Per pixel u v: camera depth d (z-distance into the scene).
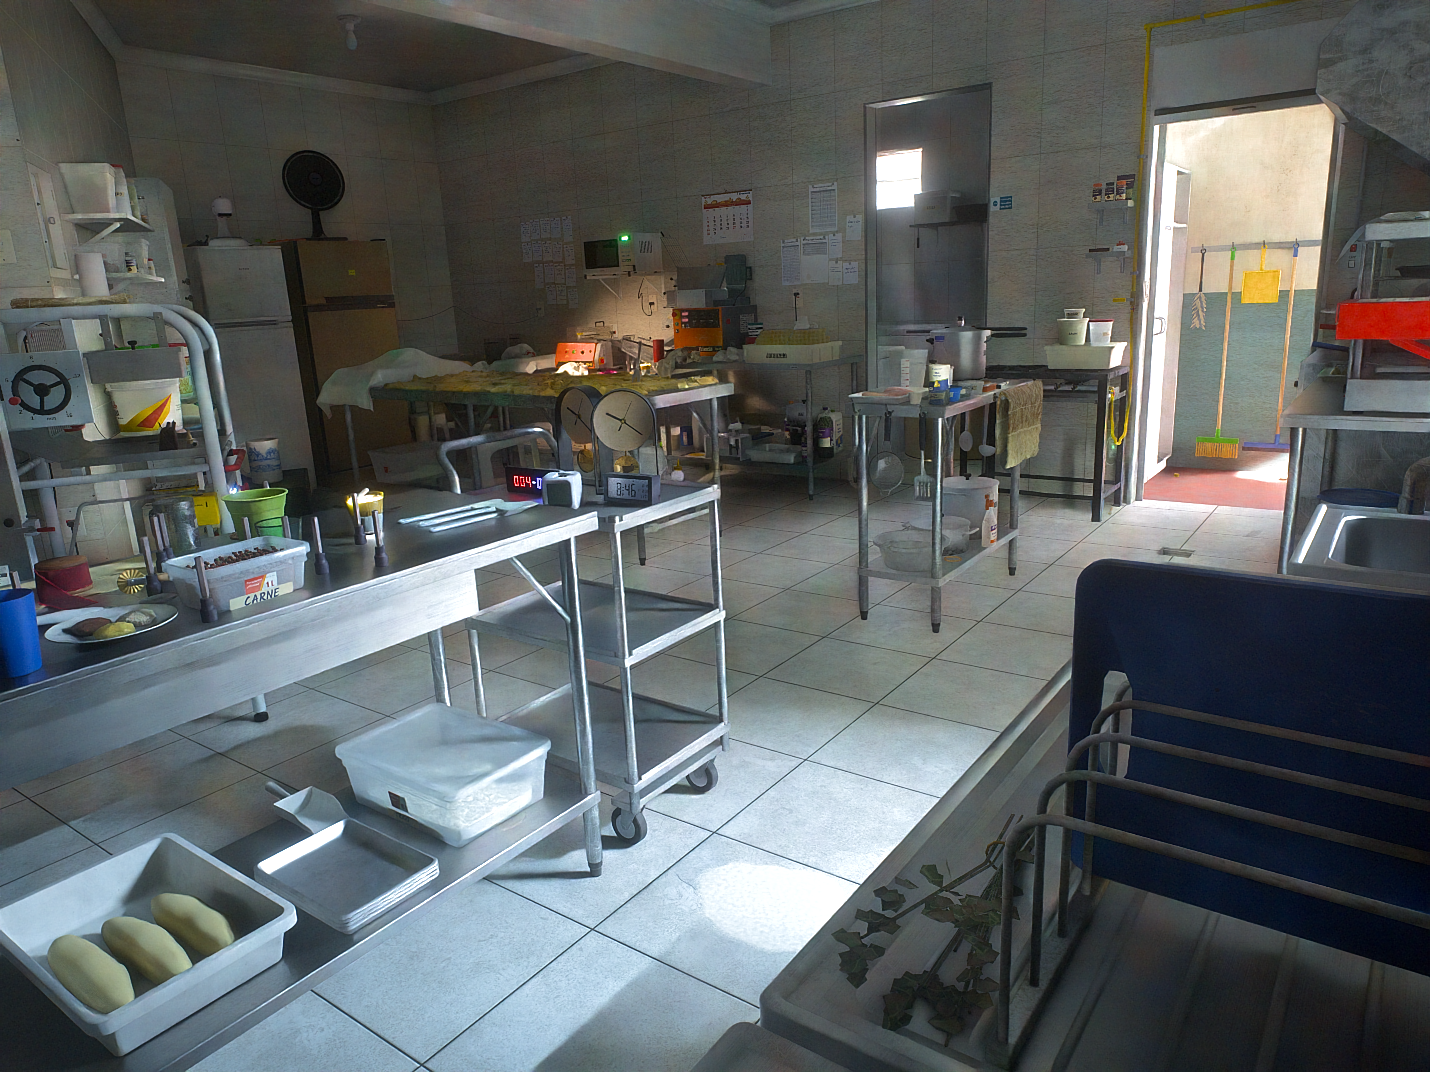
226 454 3.267
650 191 7.108
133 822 2.626
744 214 6.682
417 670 3.610
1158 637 0.667
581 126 7.347
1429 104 3.530
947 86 5.678
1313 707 0.620
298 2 5.570
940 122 8.335
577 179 7.489
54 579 1.611
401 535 1.943
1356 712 0.606
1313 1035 0.595
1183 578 0.648
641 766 2.377
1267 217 5.944
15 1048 1.528
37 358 2.761
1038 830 0.598
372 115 7.822
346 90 7.595
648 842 2.410
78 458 3.049
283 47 6.512
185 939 1.737
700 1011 1.838
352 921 1.741
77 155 4.664
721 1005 1.851
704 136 6.729
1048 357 5.298
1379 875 0.620
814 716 3.064
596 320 7.708
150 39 6.169
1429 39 3.489
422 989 1.934
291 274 6.798
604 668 3.541
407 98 8.037
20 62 3.840
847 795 2.584
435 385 5.541
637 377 5.056
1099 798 0.719
